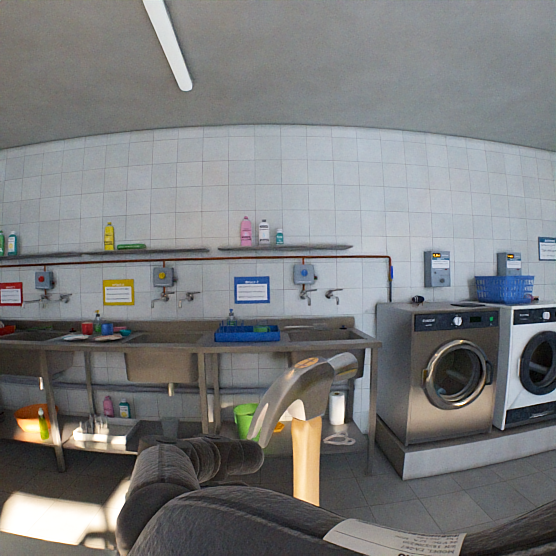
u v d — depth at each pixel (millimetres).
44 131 2154
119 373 2417
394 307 2109
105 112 2026
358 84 1840
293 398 270
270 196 2439
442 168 2494
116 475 1873
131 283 2401
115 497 1642
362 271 2482
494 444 1841
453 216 2506
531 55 1341
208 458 105
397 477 1858
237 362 2456
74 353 2397
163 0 1098
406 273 2498
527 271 2551
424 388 1866
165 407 2439
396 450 1946
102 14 1139
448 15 1177
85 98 1809
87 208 2376
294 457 290
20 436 1892
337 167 2456
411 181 2484
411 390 1854
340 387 2443
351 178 2462
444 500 1567
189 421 2450
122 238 2396
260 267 2447
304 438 284
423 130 2441
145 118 2190
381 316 2354
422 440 1887
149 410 2434
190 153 2404
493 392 1883
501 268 2474
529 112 1933
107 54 1422
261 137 2425
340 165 2456
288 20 1293
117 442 1960
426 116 2198
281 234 2348
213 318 2441
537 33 1172
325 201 2458
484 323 1861
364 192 2469
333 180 2457
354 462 2088
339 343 1867
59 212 2365
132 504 50
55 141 2347
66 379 2397
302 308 2468
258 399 2469
